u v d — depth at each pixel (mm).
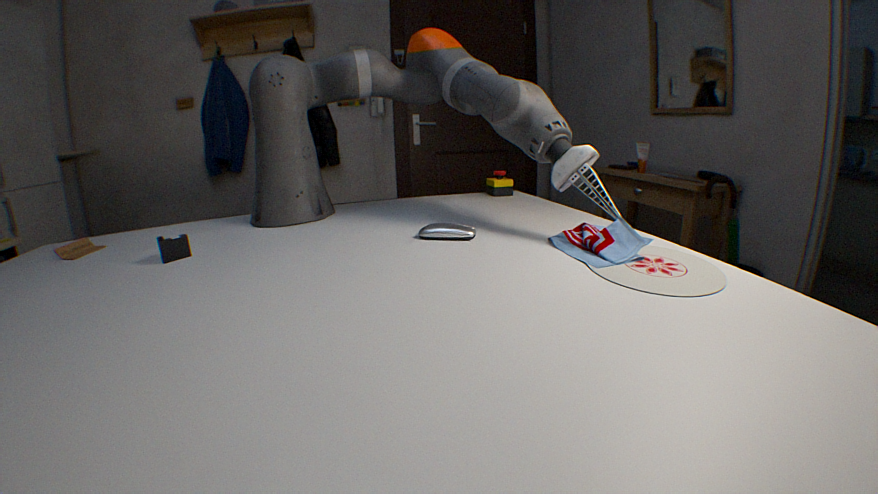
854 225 1851
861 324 273
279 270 538
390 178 2452
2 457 140
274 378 279
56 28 1403
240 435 213
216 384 265
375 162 2392
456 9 2191
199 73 1886
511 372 287
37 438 165
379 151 2376
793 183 959
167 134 1940
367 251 620
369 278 499
